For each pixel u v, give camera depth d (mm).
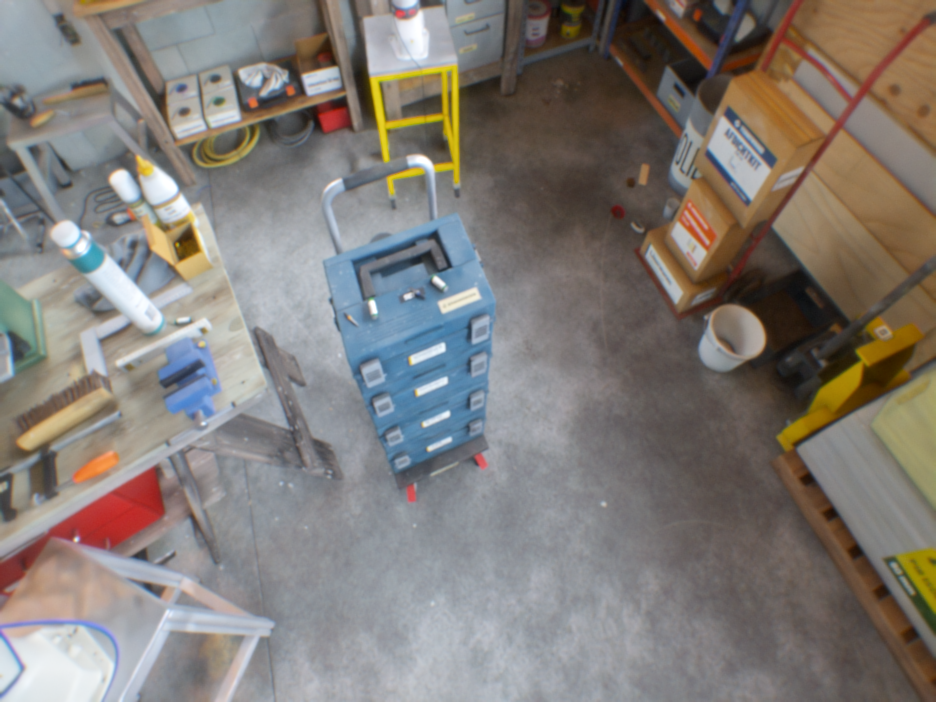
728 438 1955
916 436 1361
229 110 2496
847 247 2070
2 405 1158
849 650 1616
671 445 1948
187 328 1207
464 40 2576
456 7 2428
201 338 1229
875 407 1539
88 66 2420
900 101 1843
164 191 1264
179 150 2549
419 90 2742
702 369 2097
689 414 2006
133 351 1217
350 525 1840
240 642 1673
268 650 1662
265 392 1201
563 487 1884
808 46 2079
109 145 2736
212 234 1404
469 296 1143
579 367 2116
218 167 2745
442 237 1229
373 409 1307
